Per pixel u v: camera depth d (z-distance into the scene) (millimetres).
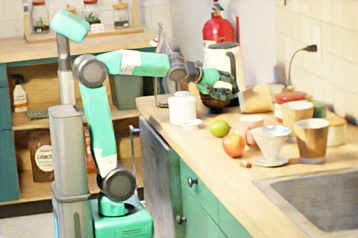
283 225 2401
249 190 2687
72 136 3215
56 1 5832
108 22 5914
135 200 3504
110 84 5661
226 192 2686
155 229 3843
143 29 5593
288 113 3096
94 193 5574
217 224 2988
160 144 3538
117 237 3306
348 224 2810
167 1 5948
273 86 3851
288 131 2895
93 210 3432
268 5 4075
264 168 2876
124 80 5498
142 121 3865
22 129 5368
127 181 3325
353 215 2808
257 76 4344
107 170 3312
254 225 2432
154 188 3762
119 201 3335
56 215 3314
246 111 3536
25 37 5656
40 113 5597
